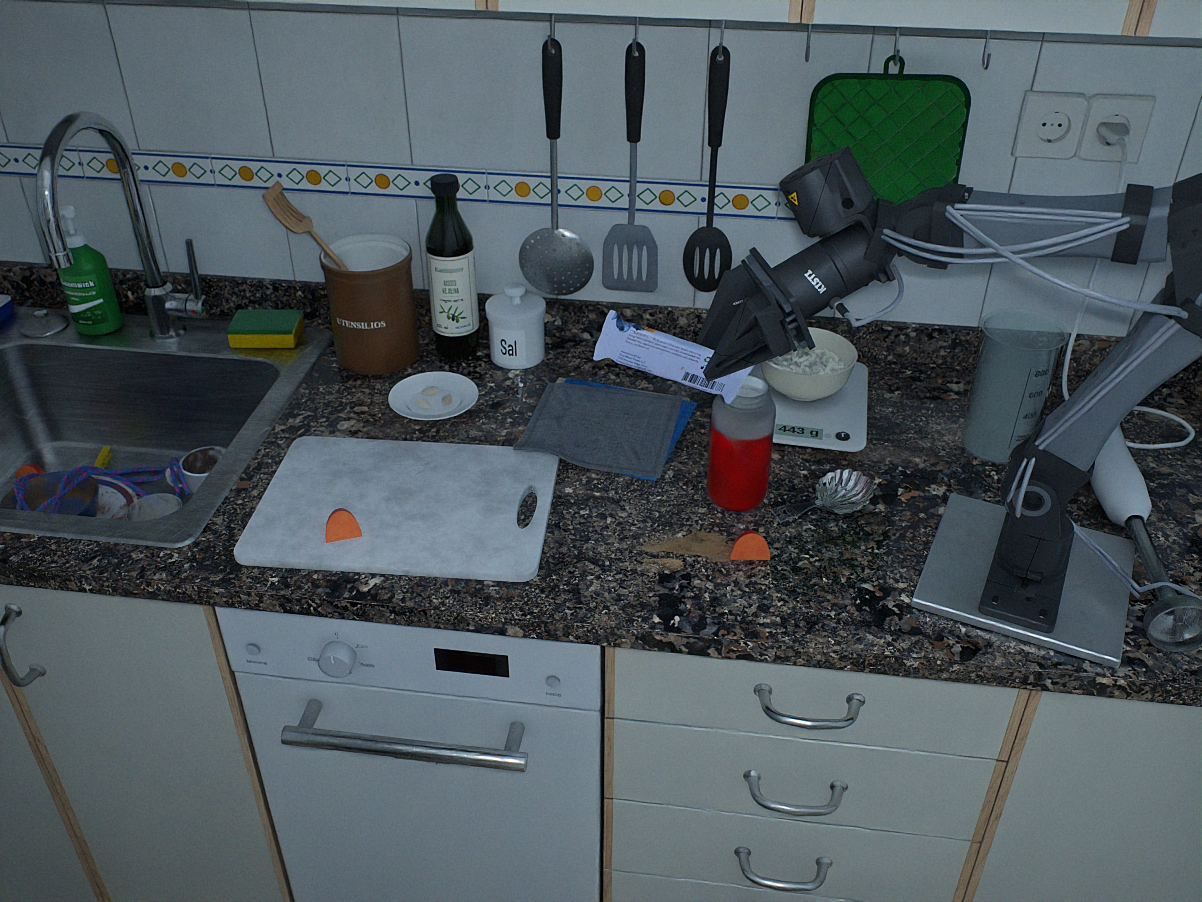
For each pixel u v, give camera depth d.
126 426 1.678
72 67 1.519
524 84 1.447
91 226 1.658
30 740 1.447
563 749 1.310
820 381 1.414
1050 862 1.308
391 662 1.259
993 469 1.376
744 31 1.372
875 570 1.219
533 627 1.161
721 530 1.275
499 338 1.544
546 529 1.275
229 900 1.603
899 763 1.247
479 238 1.582
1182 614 1.102
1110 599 1.164
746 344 1.114
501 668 1.239
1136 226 0.936
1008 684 1.115
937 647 1.123
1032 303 1.523
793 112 1.420
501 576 1.197
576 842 1.408
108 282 1.612
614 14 1.056
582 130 1.471
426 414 1.463
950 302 1.539
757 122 1.433
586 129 1.470
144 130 1.558
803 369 1.466
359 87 1.480
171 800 1.481
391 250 1.558
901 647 1.123
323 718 1.338
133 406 1.658
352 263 1.566
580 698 1.250
